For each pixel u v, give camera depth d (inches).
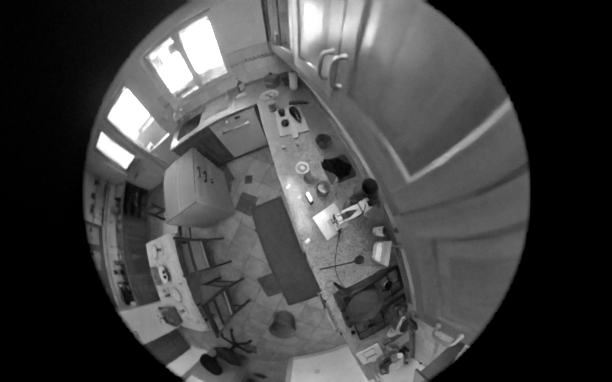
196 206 39.92
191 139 44.53
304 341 43.75
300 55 15.02
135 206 49.33
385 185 11.35
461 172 3.65
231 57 32.20
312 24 7.13
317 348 41.44
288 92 47.27
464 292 2.53
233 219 65.83
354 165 36.20
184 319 21.63
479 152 2.18
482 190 2.48
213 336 38.18
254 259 59.79
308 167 34.97
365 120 10.41
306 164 35.28
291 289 55.27
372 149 11.32
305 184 34.37
